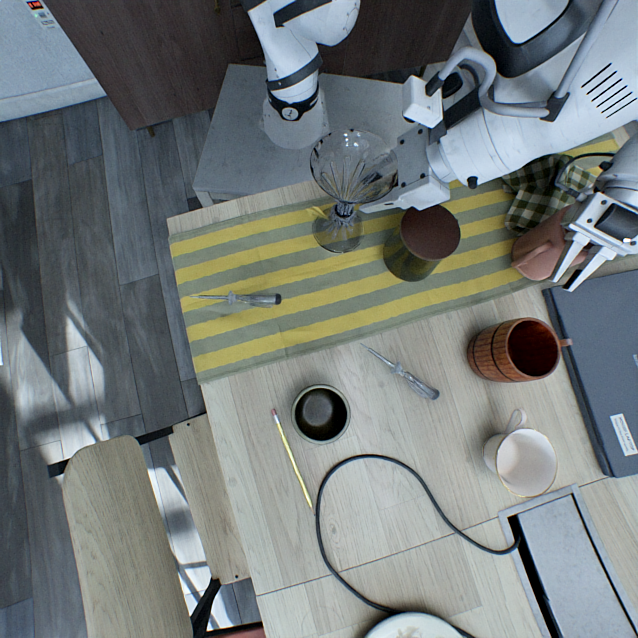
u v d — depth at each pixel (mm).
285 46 578
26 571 1108
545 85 239
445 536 475
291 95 658
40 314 1292
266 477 492
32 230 1365
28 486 1162
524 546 555
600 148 608
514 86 257
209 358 523
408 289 548
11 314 1291
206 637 698
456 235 454
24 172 1423
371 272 553
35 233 1362
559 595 460
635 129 1483
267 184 791
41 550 1121
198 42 1047
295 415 470
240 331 533
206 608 632
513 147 278
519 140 271
